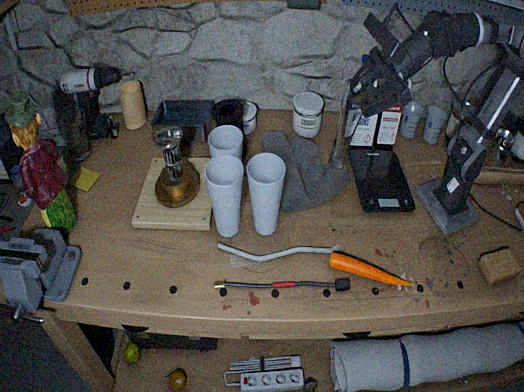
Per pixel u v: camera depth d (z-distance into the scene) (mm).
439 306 664
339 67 1073
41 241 666
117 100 1136
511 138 987
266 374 1187
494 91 679
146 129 1081
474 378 1162
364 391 1171
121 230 796
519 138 994
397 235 797
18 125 586
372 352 1162
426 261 743
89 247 757
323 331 680
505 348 1129
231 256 755
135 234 789
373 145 1036
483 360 1114
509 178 908
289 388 1167
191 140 1023
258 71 1086
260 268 736
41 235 679
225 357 1265
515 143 1013
